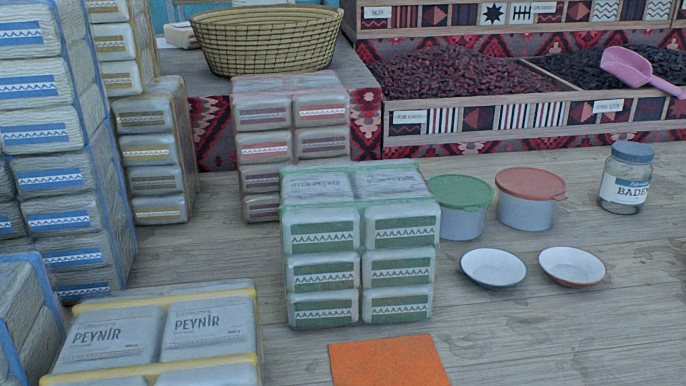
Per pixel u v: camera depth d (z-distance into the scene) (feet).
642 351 2.255
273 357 2.265
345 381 2.129
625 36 5.342
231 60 3.972
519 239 3.077
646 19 5.305
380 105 3.945
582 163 4.028
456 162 4.078
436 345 2.315
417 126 4.089
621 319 2.441
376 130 4.034
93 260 2.454
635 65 4.278
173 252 3.009
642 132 4.366
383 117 4.024
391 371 2.173
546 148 4.313
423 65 4.356
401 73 4.299
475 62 4.379
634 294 2.603
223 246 3.058
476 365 2.205
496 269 2.787
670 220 3.242
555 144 4.307
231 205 3.506
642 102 4.255
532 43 5.247
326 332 2.400
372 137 4.056
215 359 1.697
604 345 2.293
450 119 4.099
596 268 2.713
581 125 4.260
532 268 2.817
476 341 2.332
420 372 2.165
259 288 2.699
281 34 3.834
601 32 5.289
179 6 11.377
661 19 5.326
